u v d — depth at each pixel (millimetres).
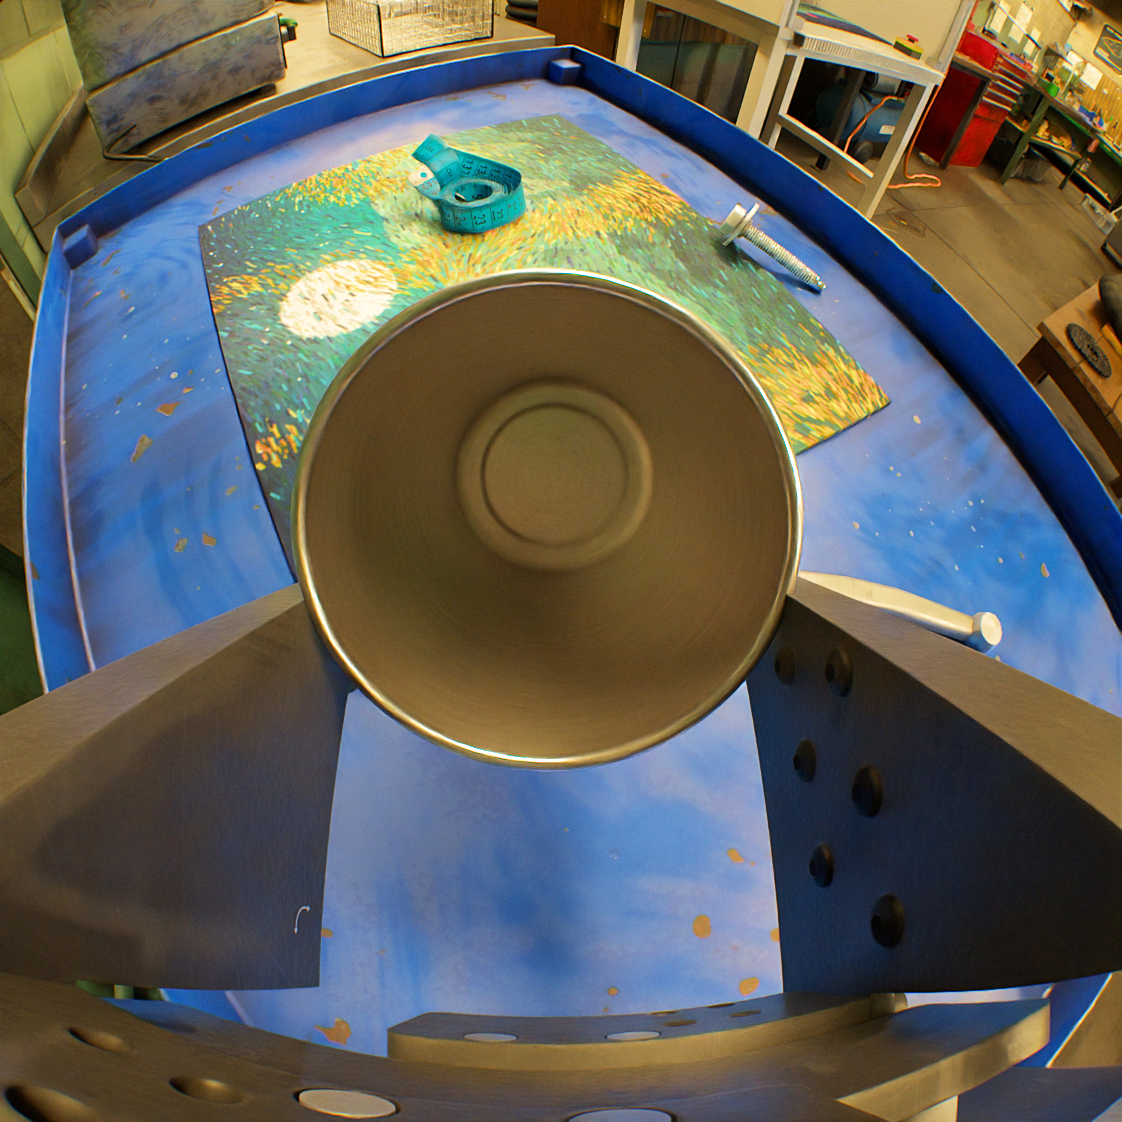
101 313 246
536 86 375
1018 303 1690
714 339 71
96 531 194
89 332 240
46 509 177
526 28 471
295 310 241
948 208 1950
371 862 161
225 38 286
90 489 201
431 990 145
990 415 260
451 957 151
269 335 235
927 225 1810
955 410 257
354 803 167
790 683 78
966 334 251
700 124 324
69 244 251
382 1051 133
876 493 228
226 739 57
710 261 274
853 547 217
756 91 969
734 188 319
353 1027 136
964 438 249
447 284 252
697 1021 51
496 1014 144
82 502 199
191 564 193
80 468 205
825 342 258
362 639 90
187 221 281
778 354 250
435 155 248
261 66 340
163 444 213
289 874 67
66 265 255
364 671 87
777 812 80
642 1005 147
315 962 68
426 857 163
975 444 249
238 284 249
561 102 360
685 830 172
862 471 232
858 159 1898
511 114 344
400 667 95
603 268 264
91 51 200
